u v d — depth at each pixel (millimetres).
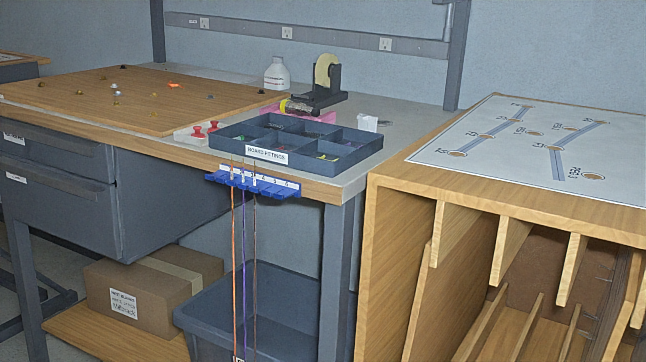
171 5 1842
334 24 1569
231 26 1704
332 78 1422
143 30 1936
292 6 1619
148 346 1604
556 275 1438
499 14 1345
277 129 1165
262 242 1945
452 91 1400
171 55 1905
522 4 1314
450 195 781
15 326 1926
